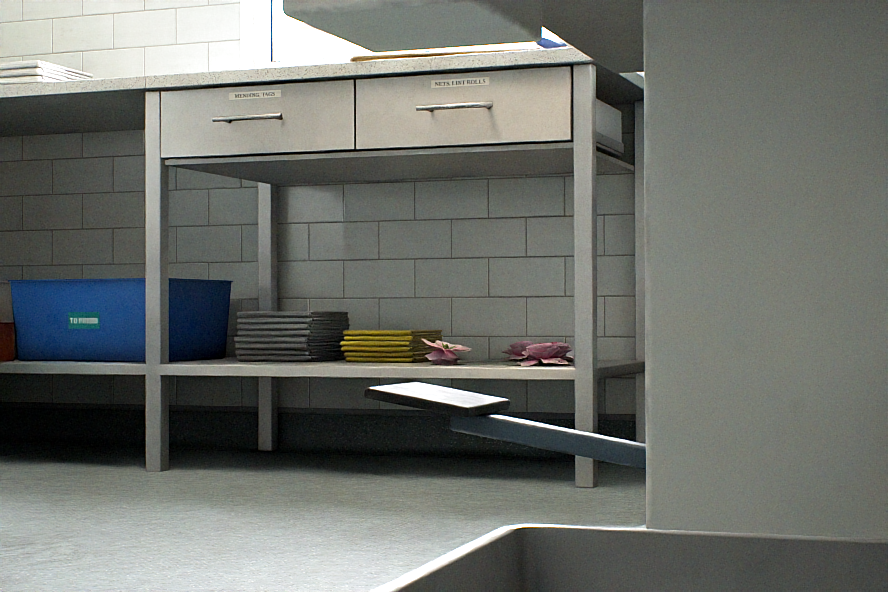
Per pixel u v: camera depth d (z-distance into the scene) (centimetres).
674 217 130.9
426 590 65.8
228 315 384.6
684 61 130.7
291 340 351.9
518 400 376.8
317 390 395.9
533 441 160.6
